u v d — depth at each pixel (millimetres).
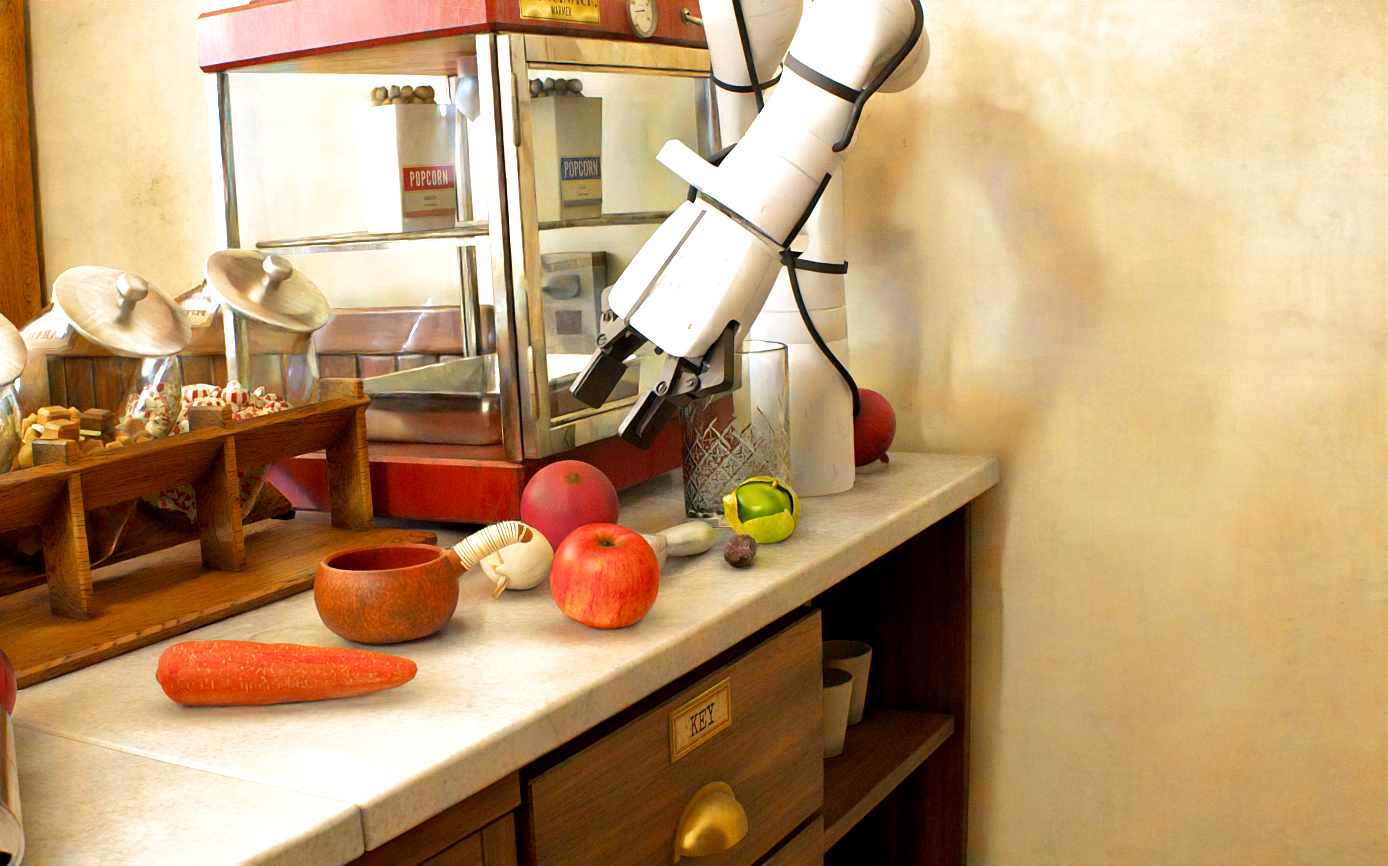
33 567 1275
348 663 988
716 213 1163
